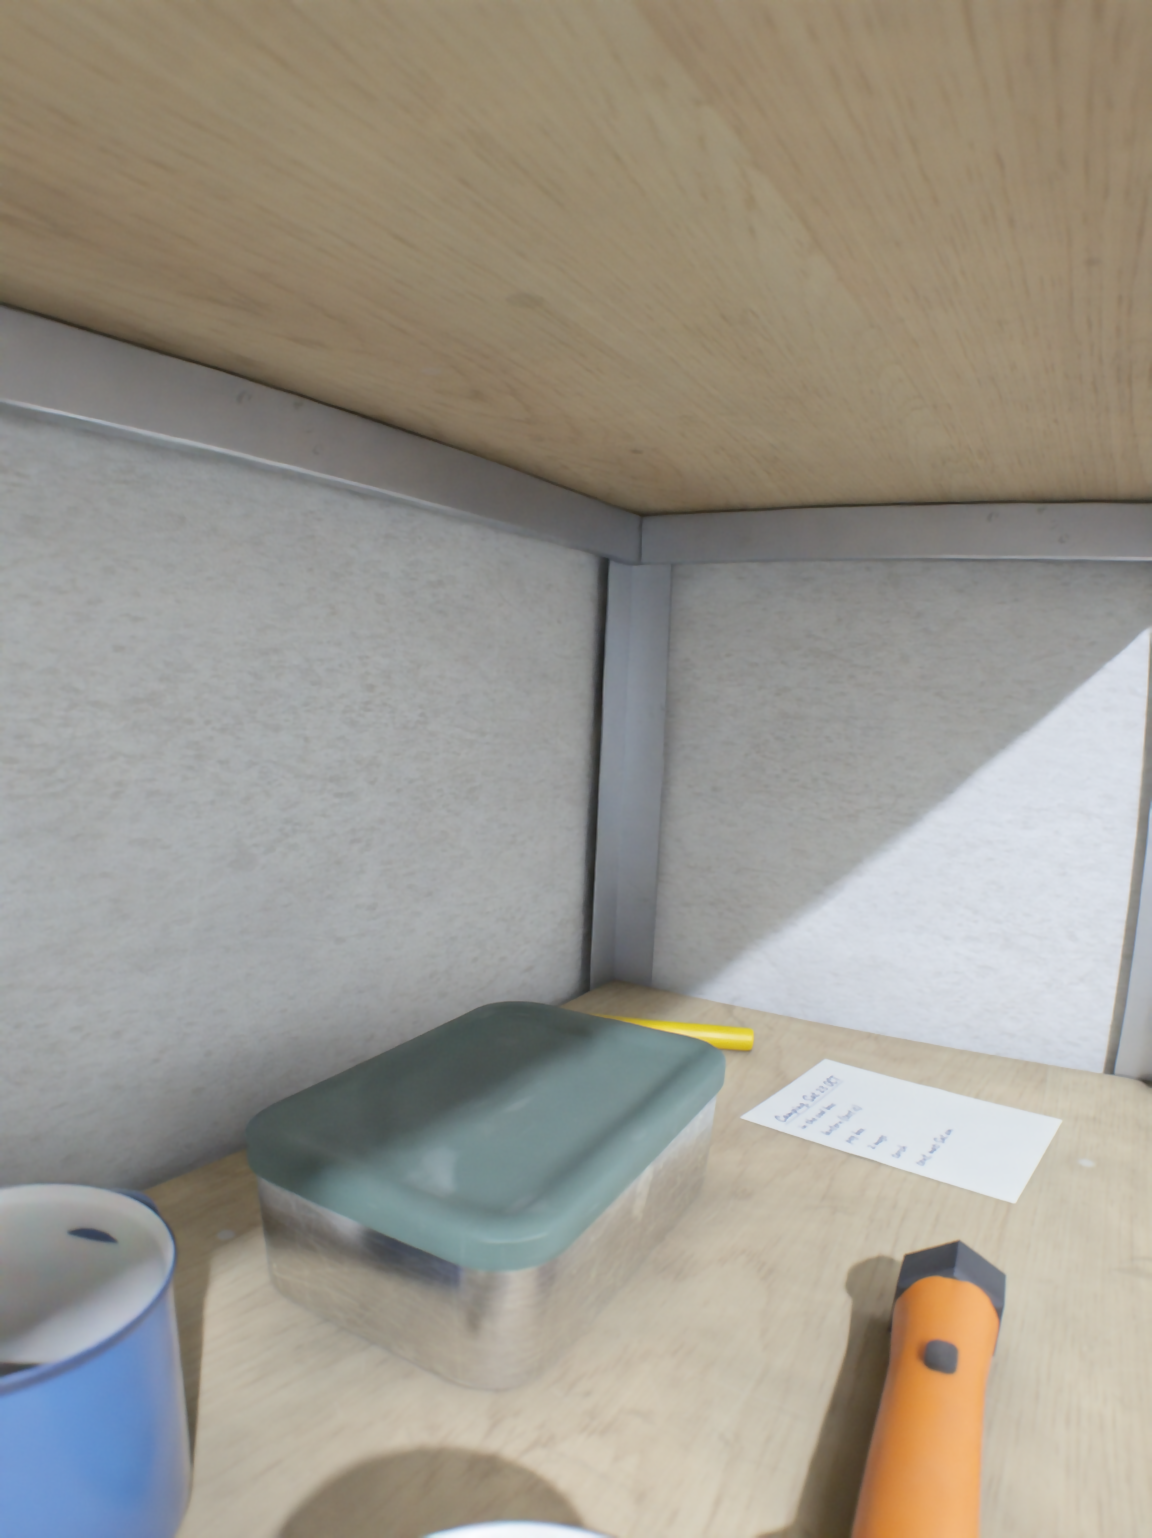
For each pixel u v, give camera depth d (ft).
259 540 1.332
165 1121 1.245
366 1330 0.897
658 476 1.746
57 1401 0.532
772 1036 1.909
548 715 2.034
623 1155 0.972
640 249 0.798
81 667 1.103
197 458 1.221
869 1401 0.826
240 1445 0.737
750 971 2.132
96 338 0.982
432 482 1.525
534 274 0.863
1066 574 1.717
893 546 1.834
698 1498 0.708
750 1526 0.678
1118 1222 1.135
